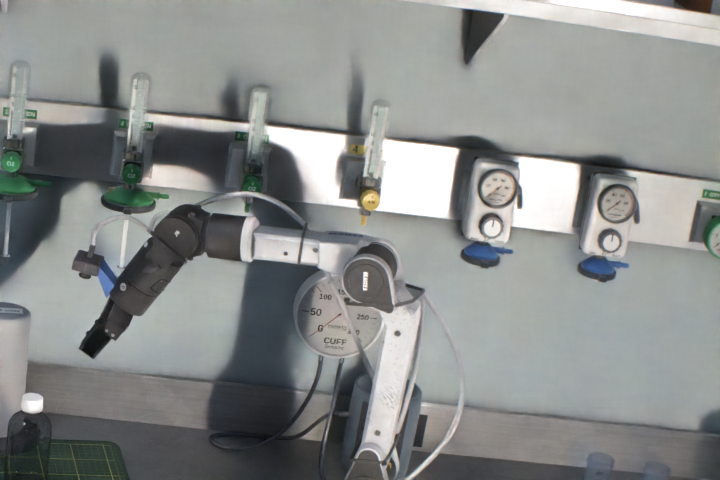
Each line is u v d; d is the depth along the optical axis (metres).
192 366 2.499
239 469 2.406
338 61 2.301
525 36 2.269
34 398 2.242
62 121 2.341
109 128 2.341
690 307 2.415
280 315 2.459
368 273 1.969
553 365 2.465
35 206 2.413
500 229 2.253
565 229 2.360
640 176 2.321
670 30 1.995
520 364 2.468
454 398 2.496
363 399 2.378
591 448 2.502
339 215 2.392
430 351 2.468
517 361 2.466
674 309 2.417
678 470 2.508
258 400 2.500
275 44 2.297
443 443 2.062
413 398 2.368
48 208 2.413
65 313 2.477
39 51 2.321
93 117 2.336
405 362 2.015
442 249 2.403
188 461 2.415
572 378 2.472
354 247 1.983
